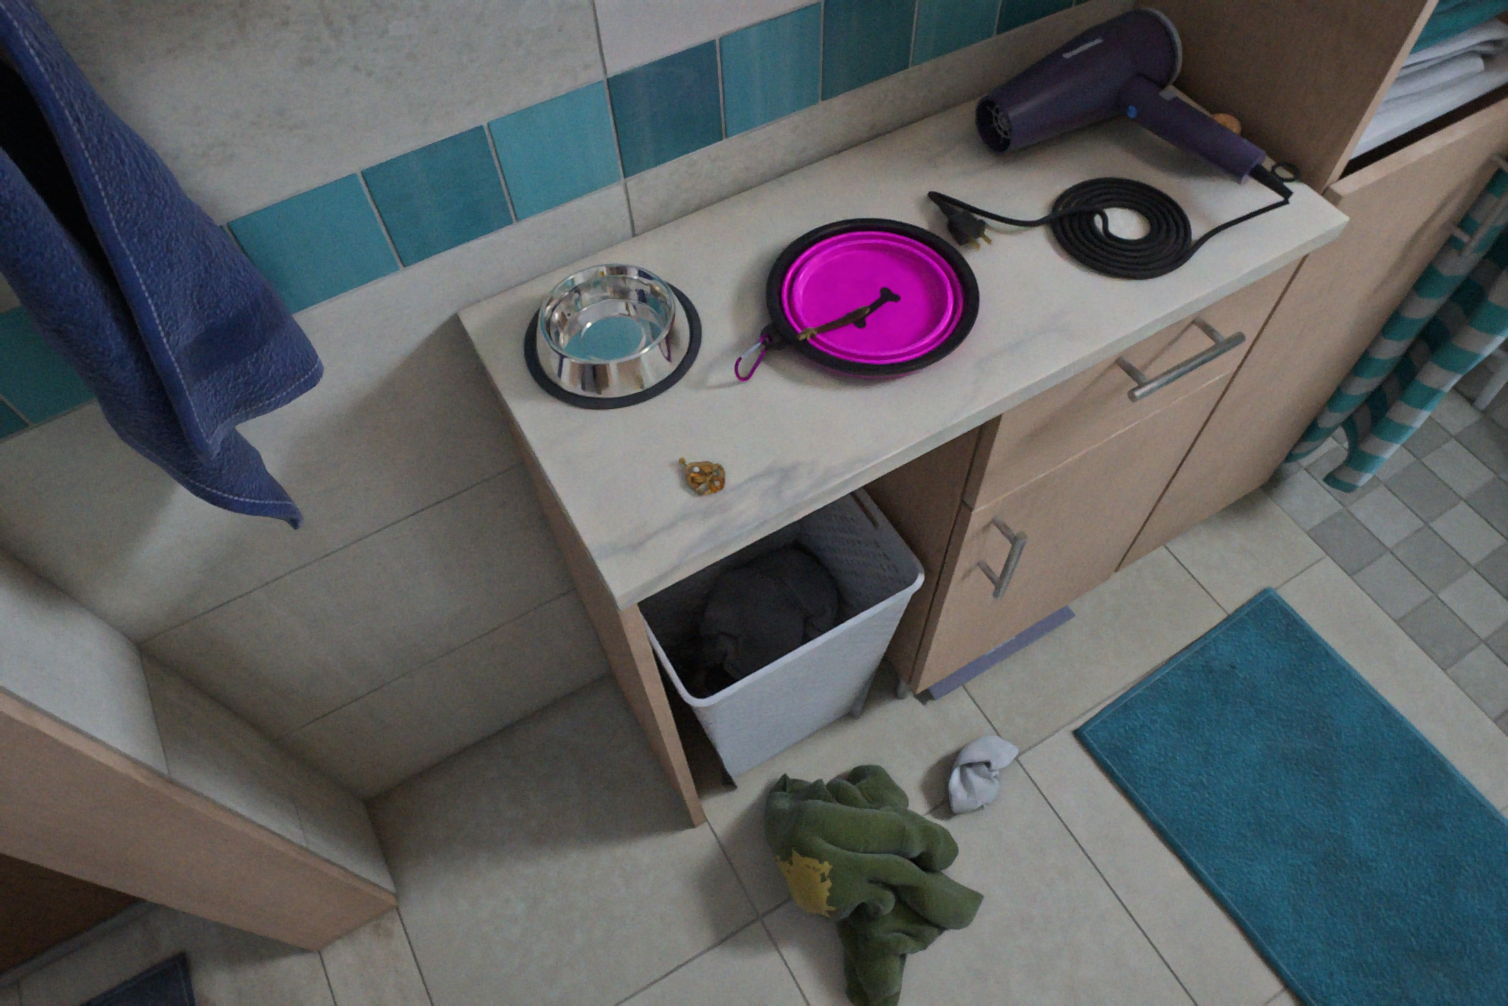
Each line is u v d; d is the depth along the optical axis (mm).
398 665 1201
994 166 902
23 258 504
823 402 758
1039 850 1370
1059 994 1268
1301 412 1370
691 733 1481
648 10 707
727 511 707
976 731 1467
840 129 901
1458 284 1225
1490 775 1397
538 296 830
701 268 842
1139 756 1427
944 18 862
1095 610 1568
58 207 584
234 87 596
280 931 1206
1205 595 1575
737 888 1357
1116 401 938
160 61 562
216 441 647
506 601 1220
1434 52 865
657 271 841
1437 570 1583
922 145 921
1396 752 1413
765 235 861
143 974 1304
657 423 752
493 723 1459
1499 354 1679
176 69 570
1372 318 1208
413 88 659
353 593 1046
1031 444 907
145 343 574
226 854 983
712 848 1388
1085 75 861
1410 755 1409
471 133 709
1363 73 796
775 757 1456
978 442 890
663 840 1396
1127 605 1570
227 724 1057
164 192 562
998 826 1390
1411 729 1430
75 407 705
